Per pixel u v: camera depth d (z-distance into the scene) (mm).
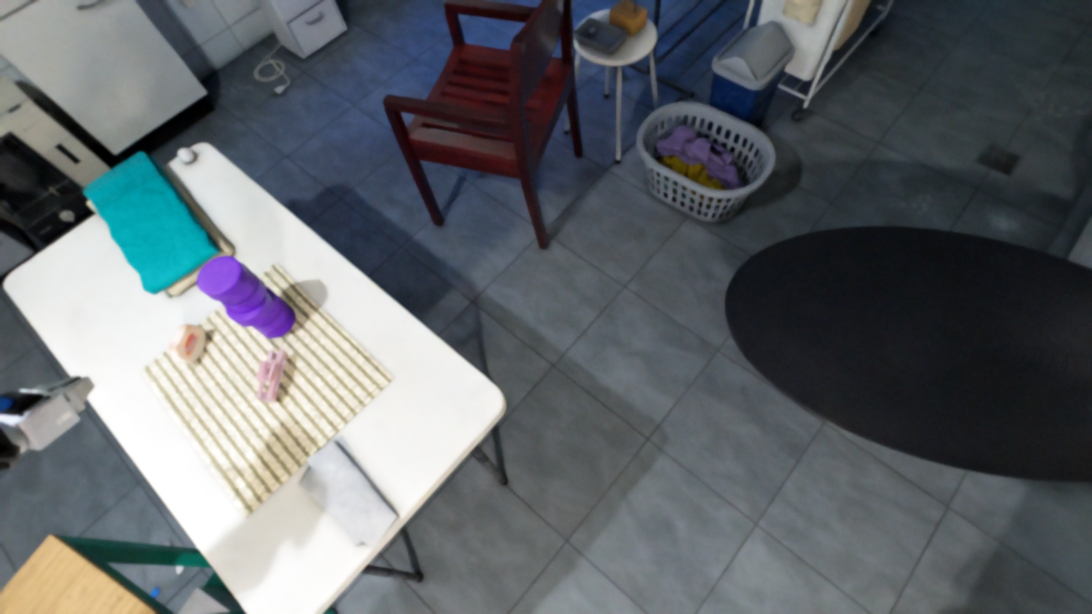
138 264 1209
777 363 1415
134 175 1335
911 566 1531
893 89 2362
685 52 2570
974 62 2397
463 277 2088
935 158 2174
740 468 1690
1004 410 1315
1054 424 1291
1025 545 1532
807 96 2196
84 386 731
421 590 1604
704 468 1699
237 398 1112
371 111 2548
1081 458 1253
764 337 1451
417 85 2605
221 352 1164
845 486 1641
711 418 1769
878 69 2423
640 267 2047
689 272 2021
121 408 1127
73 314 1245
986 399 1330
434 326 2001
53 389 710
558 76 1887
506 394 1861
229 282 985
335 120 2541
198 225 1255
